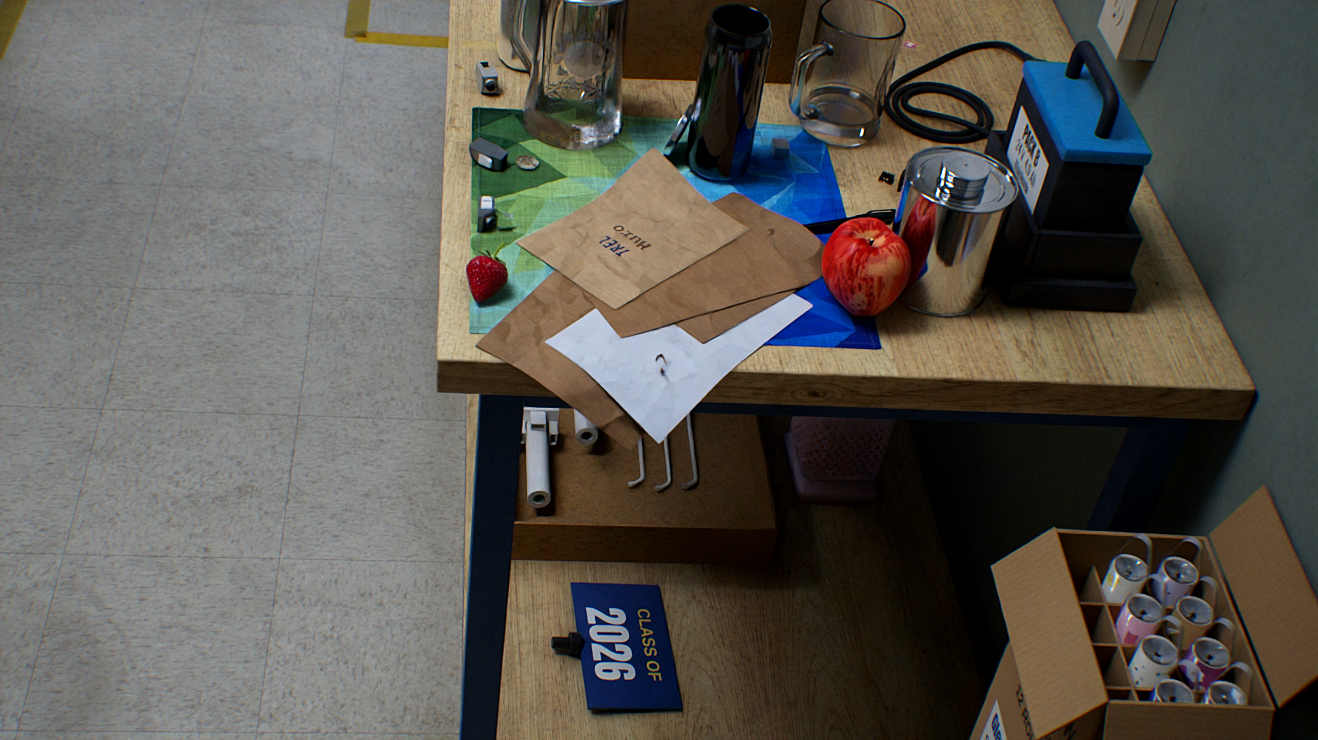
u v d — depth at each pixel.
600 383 1.376
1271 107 1.465
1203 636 1.435
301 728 2.145
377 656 2.247
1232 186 1.533
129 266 2.817
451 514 2.464
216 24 3.451
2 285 2.742
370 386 2.658
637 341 1.409
